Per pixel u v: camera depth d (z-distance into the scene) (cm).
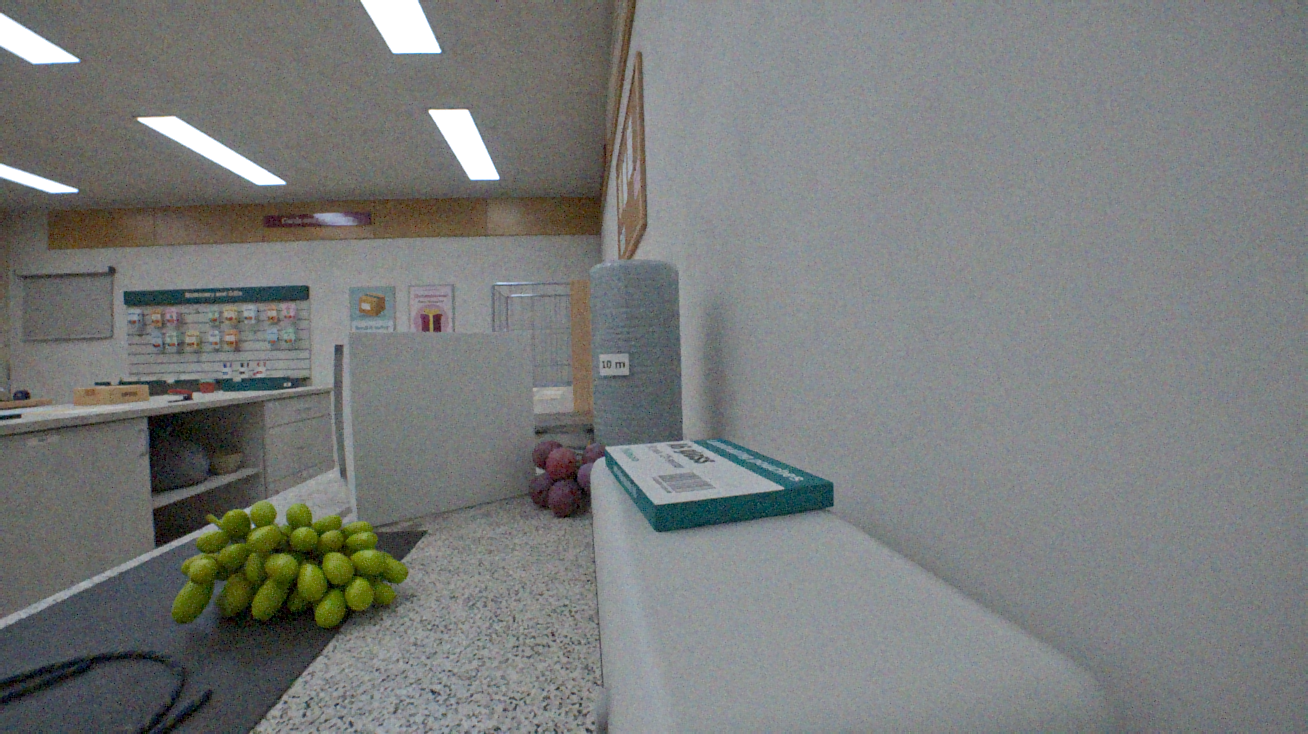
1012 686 11.3
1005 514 21.6
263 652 23.6
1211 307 13.6
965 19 22.6
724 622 15.0
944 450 25.7
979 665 12.0
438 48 223.7
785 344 47.1
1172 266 14.6
